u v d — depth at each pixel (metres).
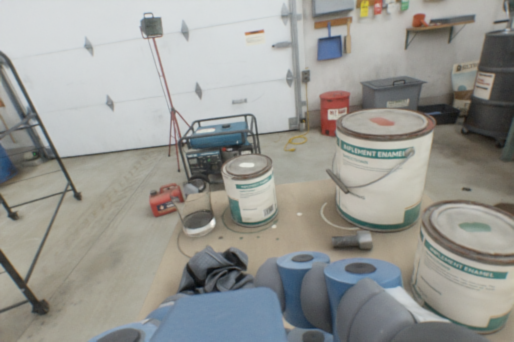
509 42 1.845
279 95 2.927
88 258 1.638
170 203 1.922
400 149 0.415
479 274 0.285
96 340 0.088
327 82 2.904
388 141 0.413
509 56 1.869
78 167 3.047
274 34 2.660
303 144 2.722
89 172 2.867
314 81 2.905
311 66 2.838
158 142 3.241
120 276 1.469
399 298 0.069
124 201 2.202
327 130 2.973
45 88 3.003
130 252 1.632
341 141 0.477
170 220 1.871
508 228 0.308
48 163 3.317
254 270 0.456
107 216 2.034
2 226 2.122
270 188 0.539
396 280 0.075
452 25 2.363
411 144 0.413
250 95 2.941
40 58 2.860
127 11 2.625
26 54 2.847
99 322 1.233
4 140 3.388
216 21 2.631
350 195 0.498
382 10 2.583
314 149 2.578
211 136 2.019
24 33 2.755
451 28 2.621
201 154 2.034
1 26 2.735
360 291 0.071
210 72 2.850
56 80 2.958
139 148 3.293
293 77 2.884
